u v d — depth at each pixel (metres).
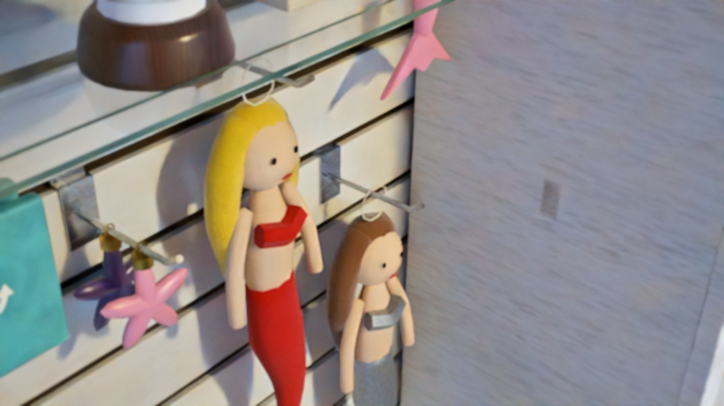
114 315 0.573
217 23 0.463
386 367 0.858
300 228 0.666
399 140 0.867
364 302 0.816
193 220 0.697
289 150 0.632
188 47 0.449
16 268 0.504
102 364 0.674
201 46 0.454
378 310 0.819
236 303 0.658
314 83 0.741
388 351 0.854
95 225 0.592
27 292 0.516
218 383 0.785
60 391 0.650
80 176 0.596
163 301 0.596
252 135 0.616
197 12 0.459
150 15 0.445
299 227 0.665
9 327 0.515
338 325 0.808
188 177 0.670
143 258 0.568
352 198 0.841
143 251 0.565
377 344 0.835
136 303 0.581
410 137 0.880
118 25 0.445
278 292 0.688
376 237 0.782
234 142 0.611
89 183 0.598
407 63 0.728
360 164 0.832
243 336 0.788
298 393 0.766
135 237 0.650
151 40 0.442
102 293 0.597
